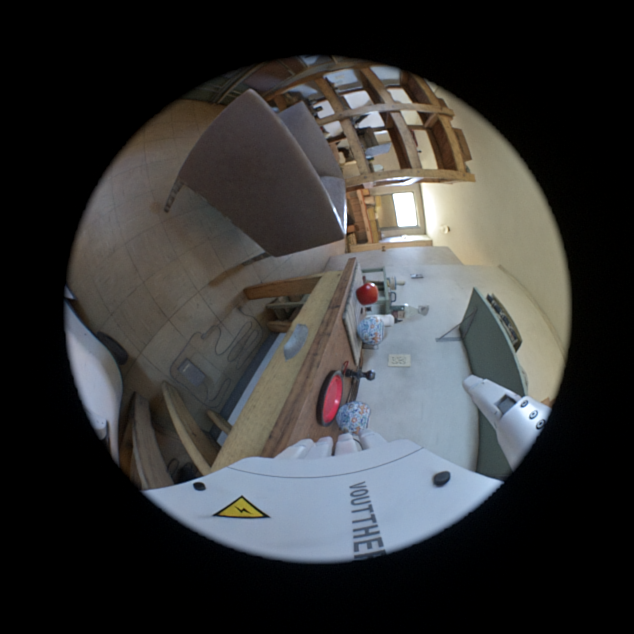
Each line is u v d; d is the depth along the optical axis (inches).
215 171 10.16
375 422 17.50
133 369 9.71
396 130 23.63
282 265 50.93
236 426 7.56
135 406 6.13
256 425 7.53
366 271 41.42
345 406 12.57
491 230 27.48
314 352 10.55
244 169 10.98
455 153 14.43
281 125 6.31
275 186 14.06
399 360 24.47
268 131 6.69
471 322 17.62
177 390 16.73
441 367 19.51
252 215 18.89
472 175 16.07
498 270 27.66
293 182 13.58
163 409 12.94
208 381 24.48
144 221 10.38
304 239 24.10
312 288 27.47
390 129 25.44
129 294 10.40
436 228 93.89
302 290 28.64
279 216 19.21
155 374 13.81
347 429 10.63
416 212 117.40
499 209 16.89
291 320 44.57
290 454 2.52
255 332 39.31
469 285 30.45
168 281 17.93
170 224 16.00
